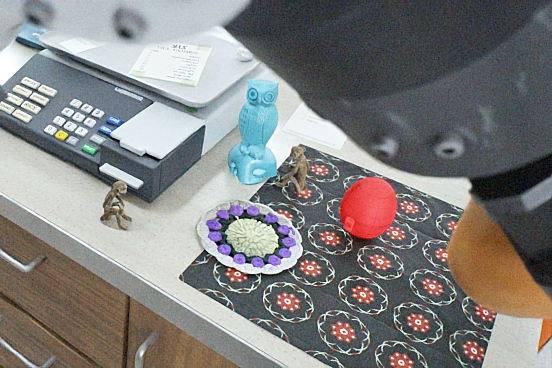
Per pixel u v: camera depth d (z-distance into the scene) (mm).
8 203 698
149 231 651
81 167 731
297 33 105
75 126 748
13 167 742
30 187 709
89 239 637
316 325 550
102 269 633
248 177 722
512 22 94
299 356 522
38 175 730
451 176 134
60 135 740
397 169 148
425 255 631
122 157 665
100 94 782
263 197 705
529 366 511
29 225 691
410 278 602
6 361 1061
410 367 512
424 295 583
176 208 685
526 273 208
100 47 847
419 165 136
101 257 621
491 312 564
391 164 146
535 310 214
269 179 735
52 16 94
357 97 118
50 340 880
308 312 562
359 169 758
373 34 99
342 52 105
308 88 126
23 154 766
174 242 637
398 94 111
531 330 546
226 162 765
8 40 234
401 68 104
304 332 543
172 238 642
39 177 726
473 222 229
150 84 737
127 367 759
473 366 512
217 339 558
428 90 108
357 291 586
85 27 95
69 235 643
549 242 145
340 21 98
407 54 101
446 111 112
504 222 143
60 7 92
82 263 655
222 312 560
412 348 529
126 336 734
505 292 216
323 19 100
